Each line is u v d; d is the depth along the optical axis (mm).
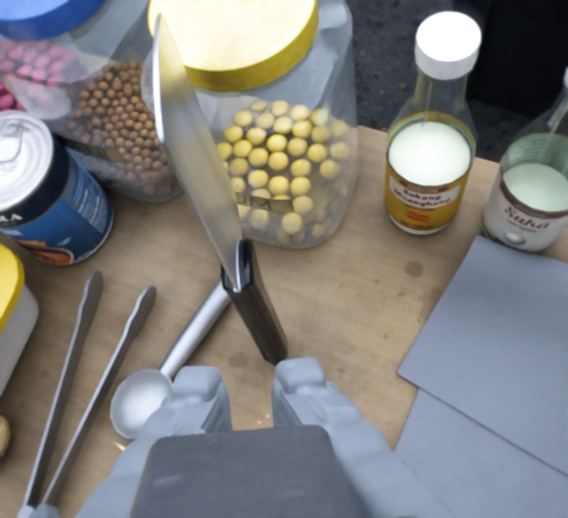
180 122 265
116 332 499
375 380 453
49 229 465
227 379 470
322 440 97
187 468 91
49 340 506
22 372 499
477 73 1275
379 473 147
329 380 458
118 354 473
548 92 1224
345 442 163
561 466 409
